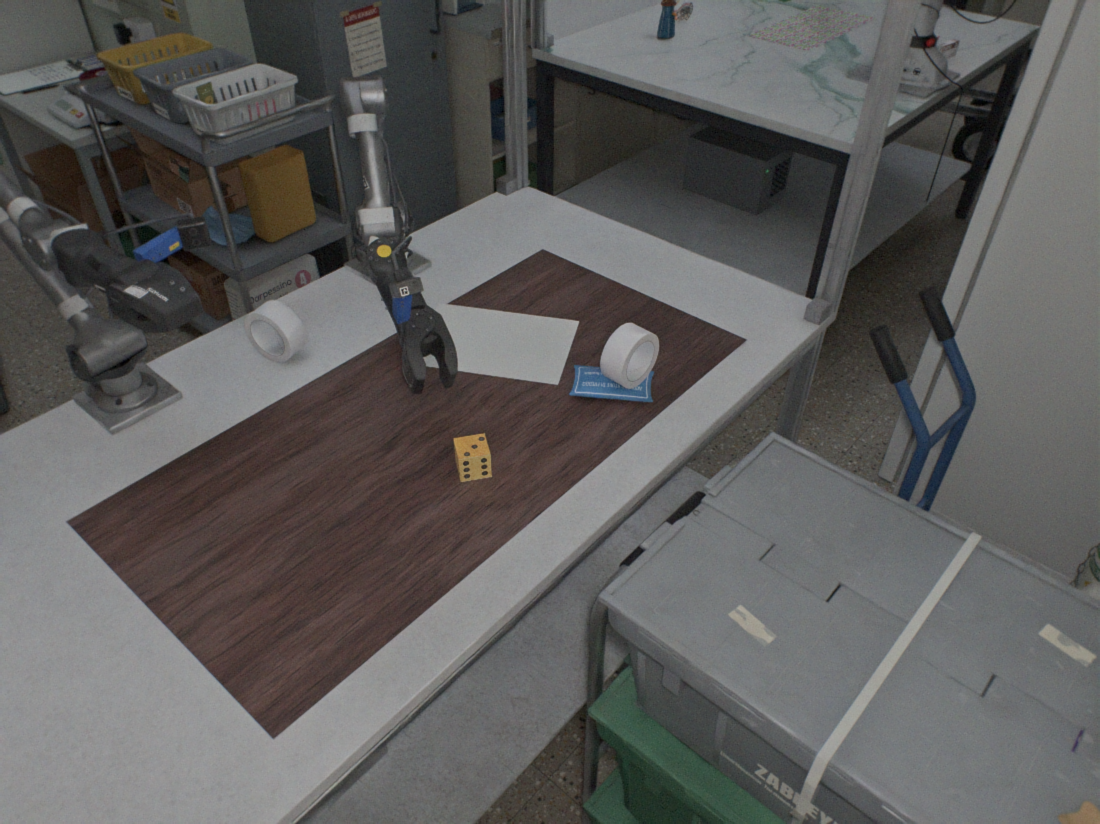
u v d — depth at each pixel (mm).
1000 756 862
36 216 1311
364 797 1602
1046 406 1883
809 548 1070
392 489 1345
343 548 1253
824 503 1130
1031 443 1950
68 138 2735
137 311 1213
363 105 1425
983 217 1777
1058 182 1646
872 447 2690
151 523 1289
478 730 1706
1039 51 1563
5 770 995
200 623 1151
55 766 999
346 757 1009
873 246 3190
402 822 1567
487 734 1699
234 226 2670
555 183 3854
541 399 1518
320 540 1264
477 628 1148
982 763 857
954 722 890
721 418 1491
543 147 3327
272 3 2811
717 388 1545
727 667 940
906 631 969
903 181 3615
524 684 1785
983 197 1757
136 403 1467
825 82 2845
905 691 918
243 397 1520
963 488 2133
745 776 1047
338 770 1005
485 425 1463
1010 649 959
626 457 1405
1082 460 1888
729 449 2680
